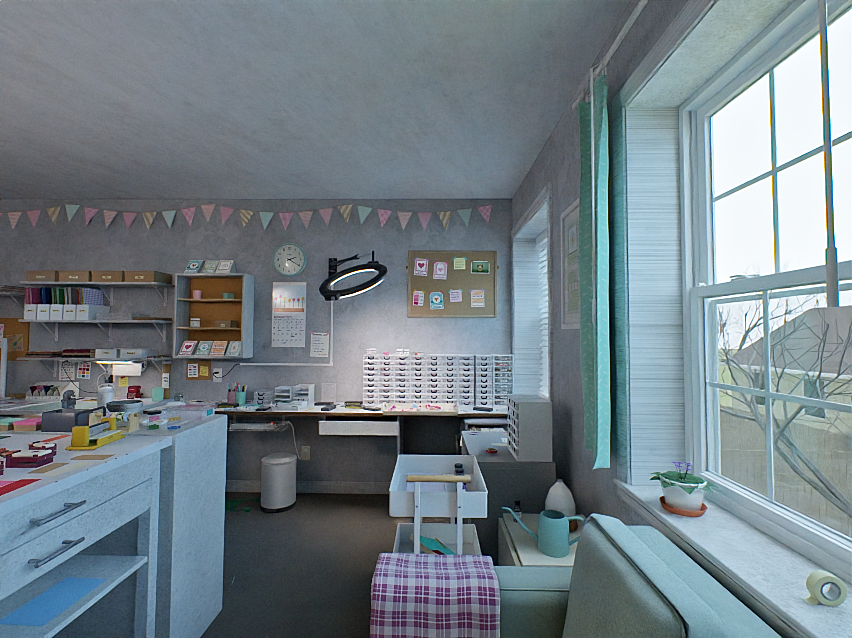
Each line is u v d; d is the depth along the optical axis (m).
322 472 3.375
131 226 3.492
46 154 2.637
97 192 3.347
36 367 3.458
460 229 3.436
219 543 1.913
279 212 3.466
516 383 3.298
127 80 1.858
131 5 1.432
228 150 2.564
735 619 0.756
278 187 3.208
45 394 3.271
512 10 1.444
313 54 1.678
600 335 1.390
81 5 1.433
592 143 1.372
